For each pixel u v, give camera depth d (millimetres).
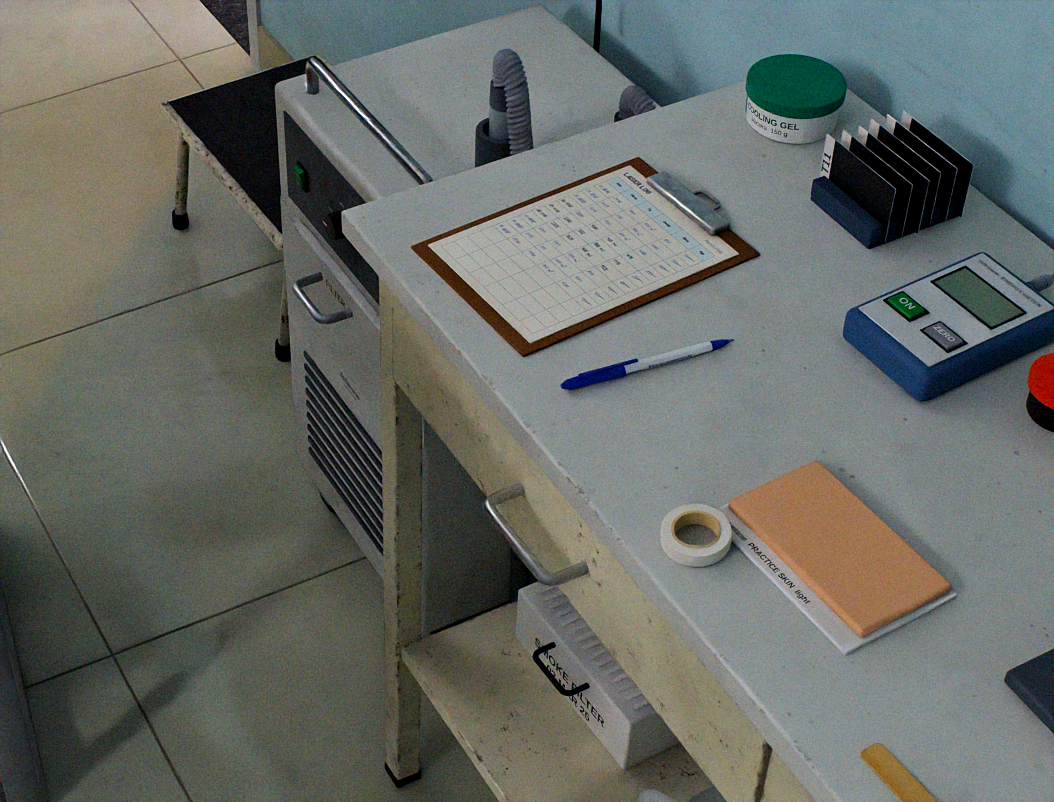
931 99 1636
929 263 1516
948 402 1394
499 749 1853
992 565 1272
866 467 1350
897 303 1426
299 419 2338
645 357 1452
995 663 1209
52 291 2830
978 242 1533
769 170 1622
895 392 1406
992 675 1202
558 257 1543
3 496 2513
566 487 1369
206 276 2833
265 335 2724
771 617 1252
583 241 1557
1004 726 1172
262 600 2348
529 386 1436
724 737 1305
